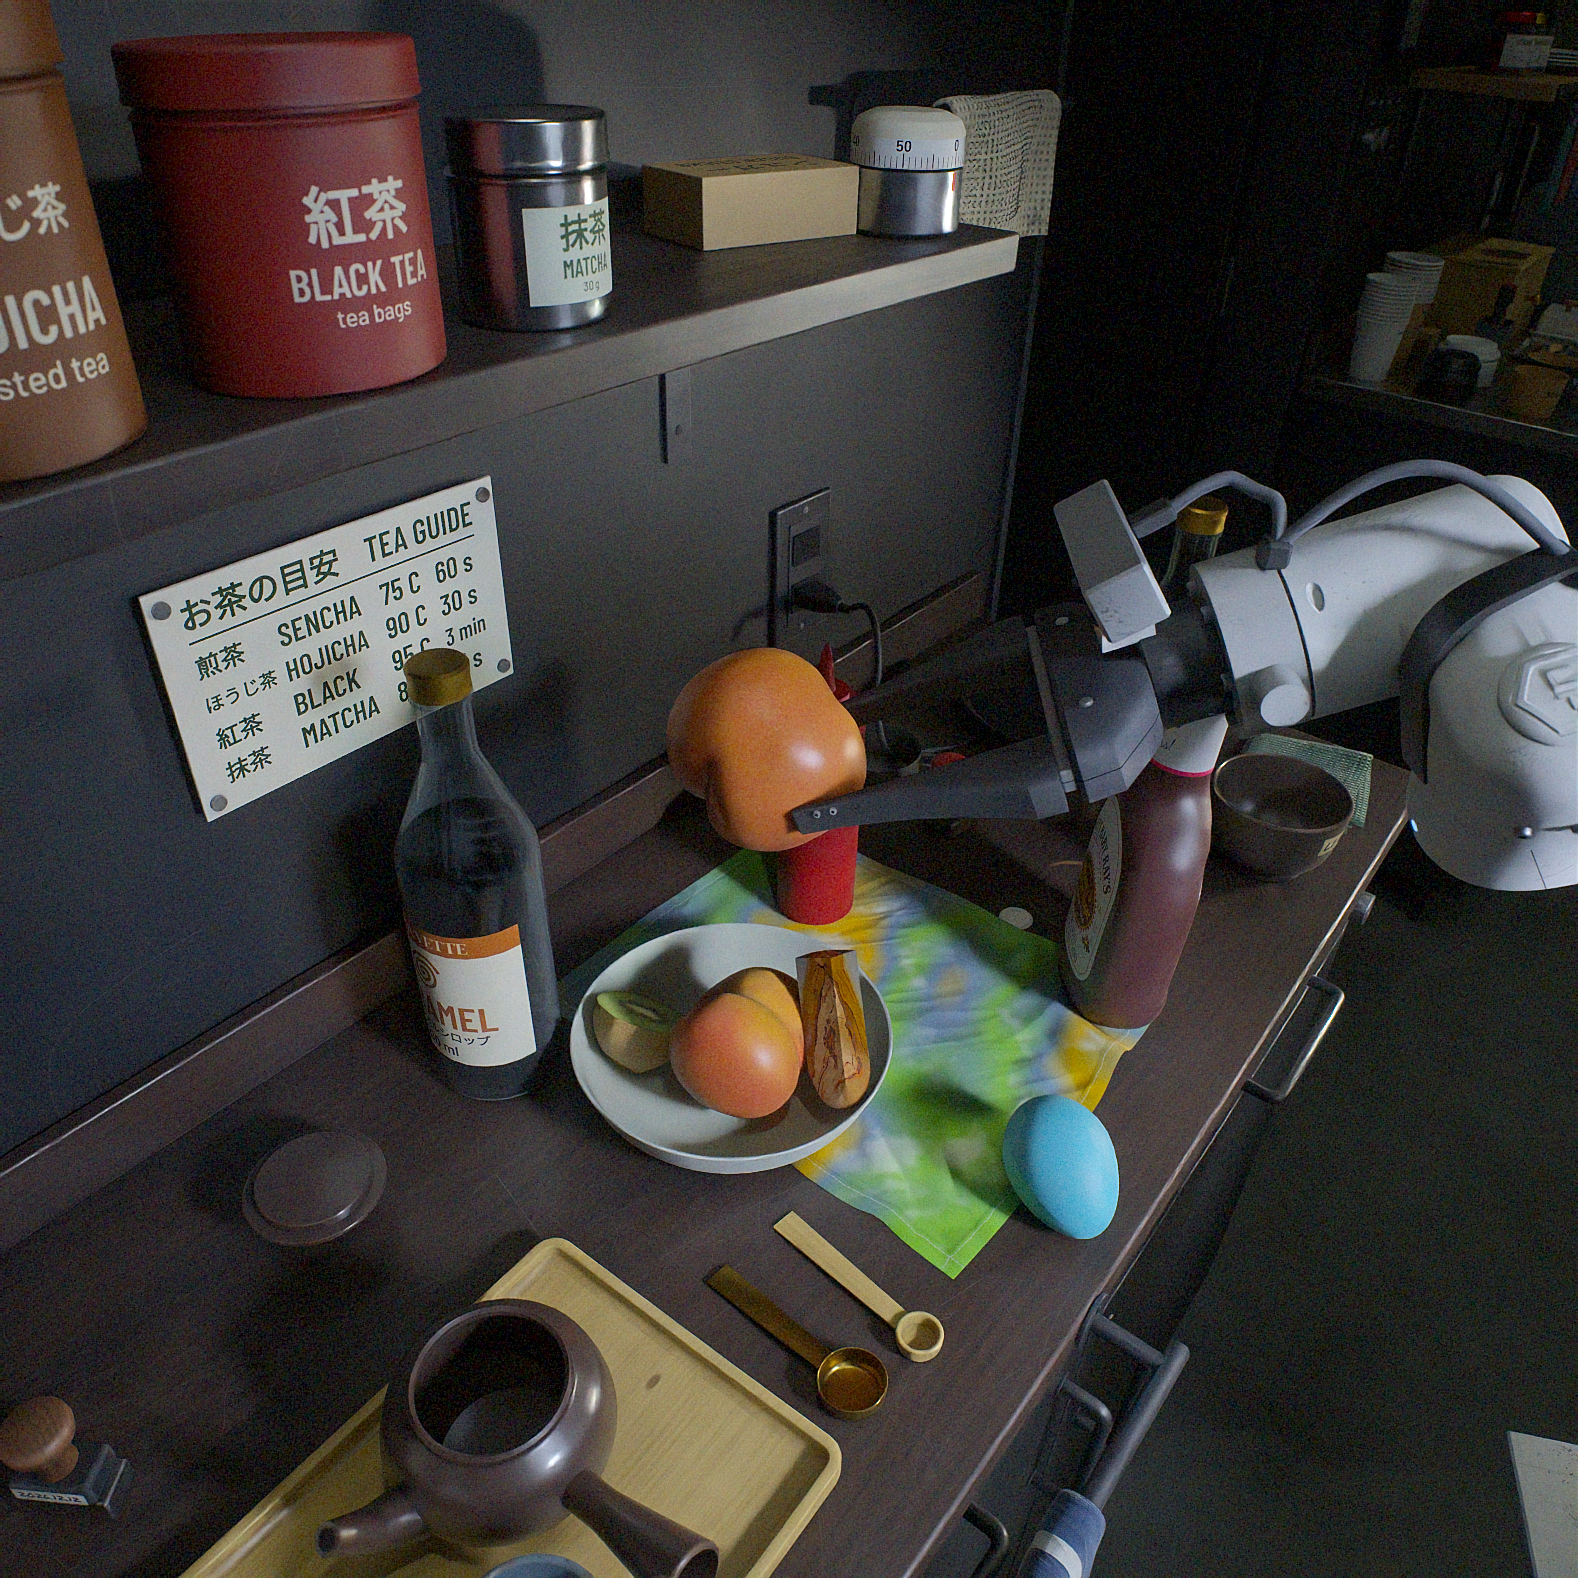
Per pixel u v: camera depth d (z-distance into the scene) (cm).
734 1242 63.2
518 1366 55.3
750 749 49.8
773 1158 63.3
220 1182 65.3
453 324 47.3
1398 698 199.6
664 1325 57.5
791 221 62.1
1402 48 163.6
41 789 55.2
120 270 49.4
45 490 32.3
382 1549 45.8
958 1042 75.2
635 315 48.9
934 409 105.0
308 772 65.9
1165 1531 129.1
